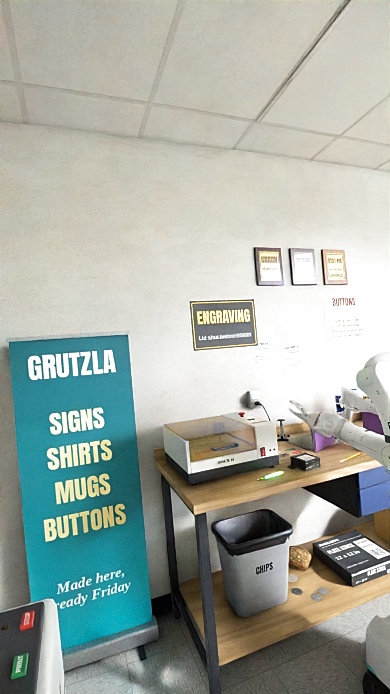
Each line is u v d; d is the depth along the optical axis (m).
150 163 2.008
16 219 1.753
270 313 2.235
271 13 1.291
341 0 1.255
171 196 2.043
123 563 1.718
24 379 1.607
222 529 1.813
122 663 1.602
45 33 1.293
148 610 1.749
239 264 2.175
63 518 1.635
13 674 0.389
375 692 1.234
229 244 2.158
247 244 2.201
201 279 2.083
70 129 1.863
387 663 1.156
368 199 2.571
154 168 2.015
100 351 1.730
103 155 1.918
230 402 2.111
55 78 1.513
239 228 2.187
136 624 1.725
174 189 2.051
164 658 1.613
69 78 1.521
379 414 1.107
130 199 1.959
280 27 1.354
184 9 1.249
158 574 1.915
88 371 1.706
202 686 1.456
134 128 1.910
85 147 1.886
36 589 1.580
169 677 1.511
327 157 2.383
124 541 1.725
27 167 1.781
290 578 1.866
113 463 1.726
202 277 2.086
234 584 1.614
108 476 1.714
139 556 1.747
